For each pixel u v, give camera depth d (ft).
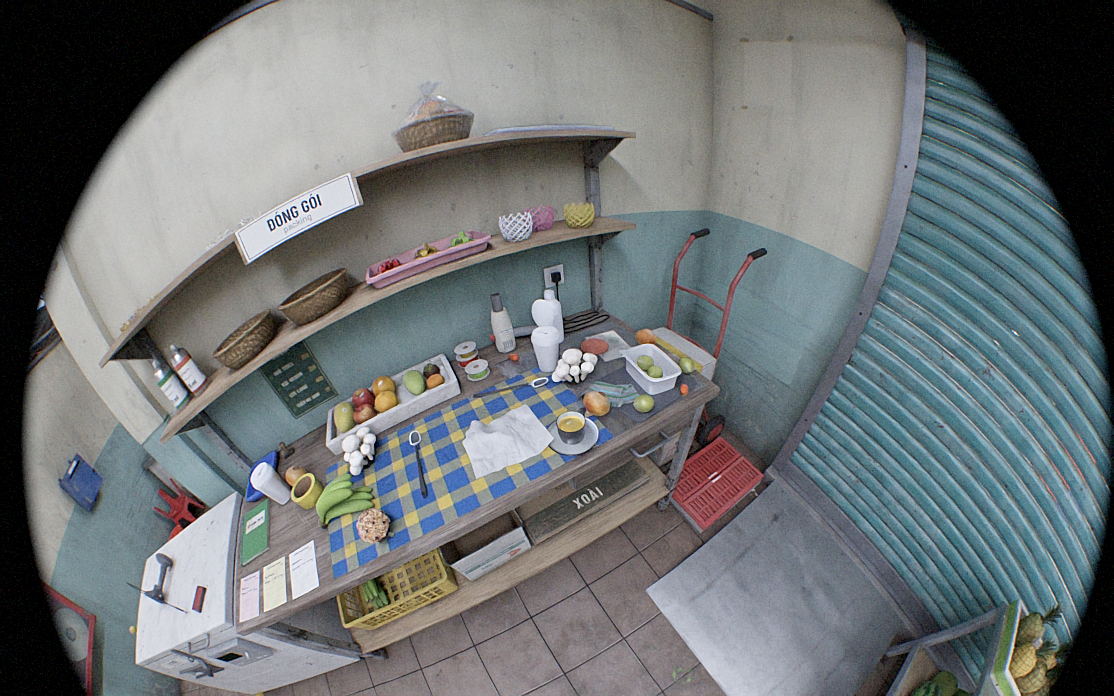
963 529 1.863
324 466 2.760
